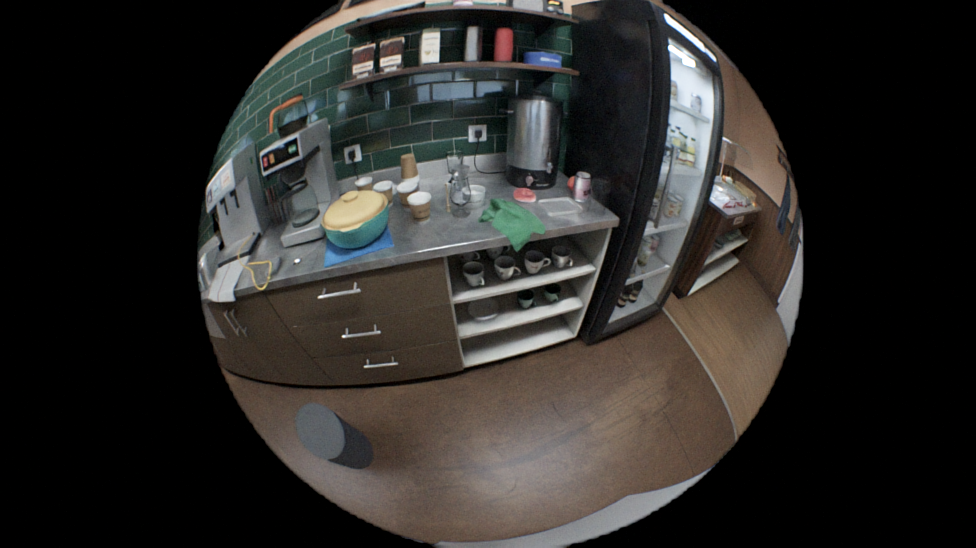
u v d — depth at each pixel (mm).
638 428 1033
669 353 1417
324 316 820
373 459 865
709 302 1745
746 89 1013
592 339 1432
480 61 847
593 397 1247
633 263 1090
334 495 484
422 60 764
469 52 802
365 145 1041
